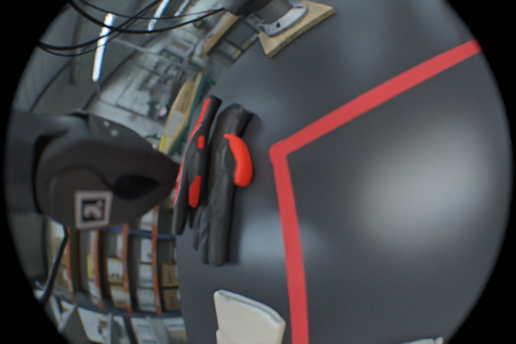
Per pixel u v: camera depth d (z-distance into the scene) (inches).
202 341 6.54
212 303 6.89
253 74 10.22
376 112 3.74
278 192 5.86
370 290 2.59
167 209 89.06
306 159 5.34
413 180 2.65
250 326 4.05
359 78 4.30
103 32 35.15
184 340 25.14
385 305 2.06
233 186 7.46
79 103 60.73
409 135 2.88
